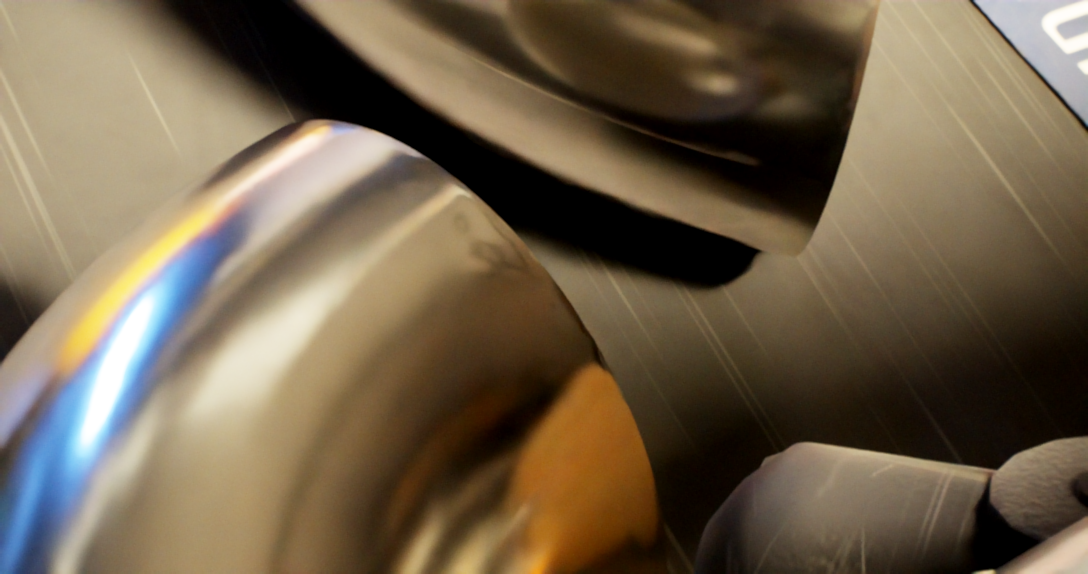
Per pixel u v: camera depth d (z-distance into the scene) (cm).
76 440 24.0
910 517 14.6
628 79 31.0
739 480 32.6
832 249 35.2
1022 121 37.2
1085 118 37.3
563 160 32.4
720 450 32.8
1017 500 14.5
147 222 26.9
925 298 34.9
